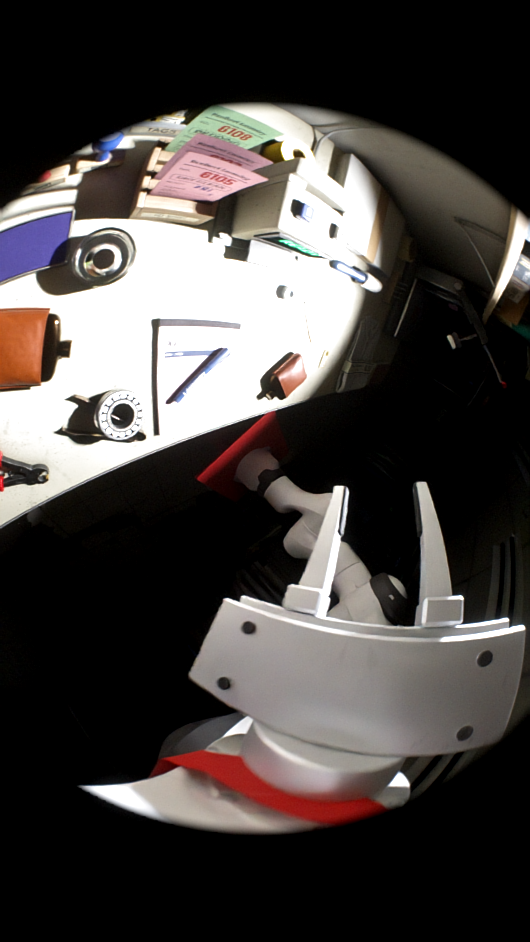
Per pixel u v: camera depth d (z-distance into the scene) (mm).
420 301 543
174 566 3098
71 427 239
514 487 1278
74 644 1982
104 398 237
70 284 115
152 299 205
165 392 319
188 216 118
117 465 348
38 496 243
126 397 265
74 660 1968
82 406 235
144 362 265
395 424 3931
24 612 804
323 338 490
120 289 166
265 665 57
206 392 378
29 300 88
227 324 301
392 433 4069
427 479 3723
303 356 494
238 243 198
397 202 167
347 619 317
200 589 3089
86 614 2137
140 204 72
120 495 1459
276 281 293
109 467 337
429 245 304
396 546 4200
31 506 238
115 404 251
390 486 2104
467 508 2267
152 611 3463
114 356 226
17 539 847
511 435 1523
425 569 65
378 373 853
